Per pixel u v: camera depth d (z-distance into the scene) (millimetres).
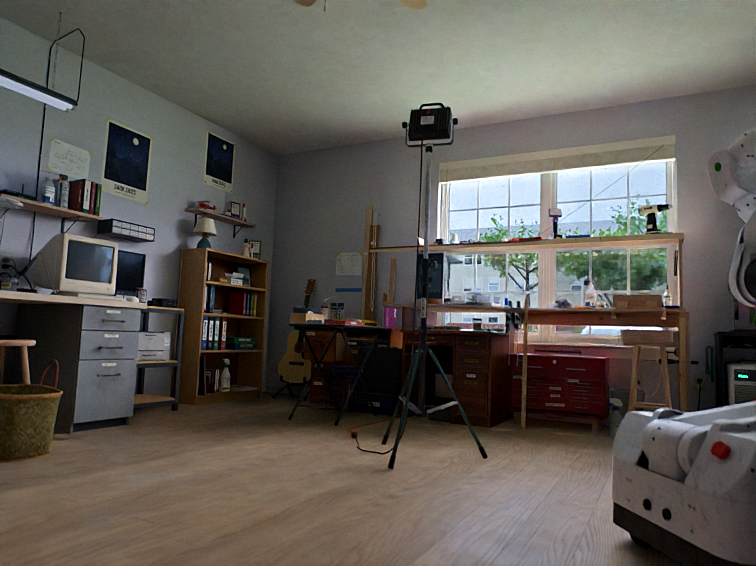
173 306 4019
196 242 4724
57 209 3415
